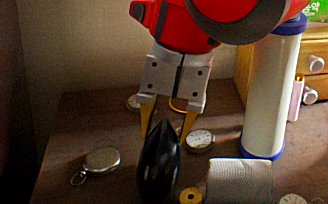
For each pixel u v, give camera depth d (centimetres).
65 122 56.9
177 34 39.0
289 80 50.9
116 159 50.7
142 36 66.0
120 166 50.9
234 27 28.3
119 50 65.4
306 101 66.6
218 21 28.3
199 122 61.6
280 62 48.6
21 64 57.3
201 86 43.2
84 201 45.3
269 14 28.4
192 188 44.7
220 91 70.5
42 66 61.4
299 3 35.4
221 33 29.2
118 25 63.5
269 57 48.3
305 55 65.7
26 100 59.8
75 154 51.6
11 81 52.8
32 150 63.1
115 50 65.1
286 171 54.6
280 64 48.7
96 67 65.0
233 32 28.8
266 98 50.6
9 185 51.8
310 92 66.3
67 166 49.6
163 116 61.6
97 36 62.9
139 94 42.7
